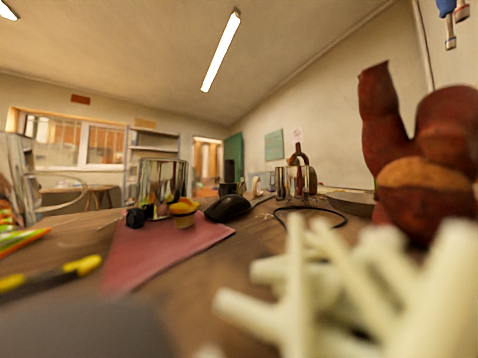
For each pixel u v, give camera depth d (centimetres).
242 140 298.4
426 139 10.6
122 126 232.7
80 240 16.0
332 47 131.4
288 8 101.6
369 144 18.1
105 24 109.0
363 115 18.3
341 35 122.4
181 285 9.8
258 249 14.4
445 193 10.1
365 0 94.8
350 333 6.2
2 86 148.1
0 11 87.5
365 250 6.7
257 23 112.9
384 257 5.5
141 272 10.6
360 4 97.5
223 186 36.9
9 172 13.9
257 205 33.5
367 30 107.2
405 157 14.7
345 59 122.1
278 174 33.3
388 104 15.7
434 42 55.6
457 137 9.1
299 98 167.3
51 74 161.9
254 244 15.5
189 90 208.6
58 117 185.4
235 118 322.8
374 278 6.3
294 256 7.1
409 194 11.6
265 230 19.2
